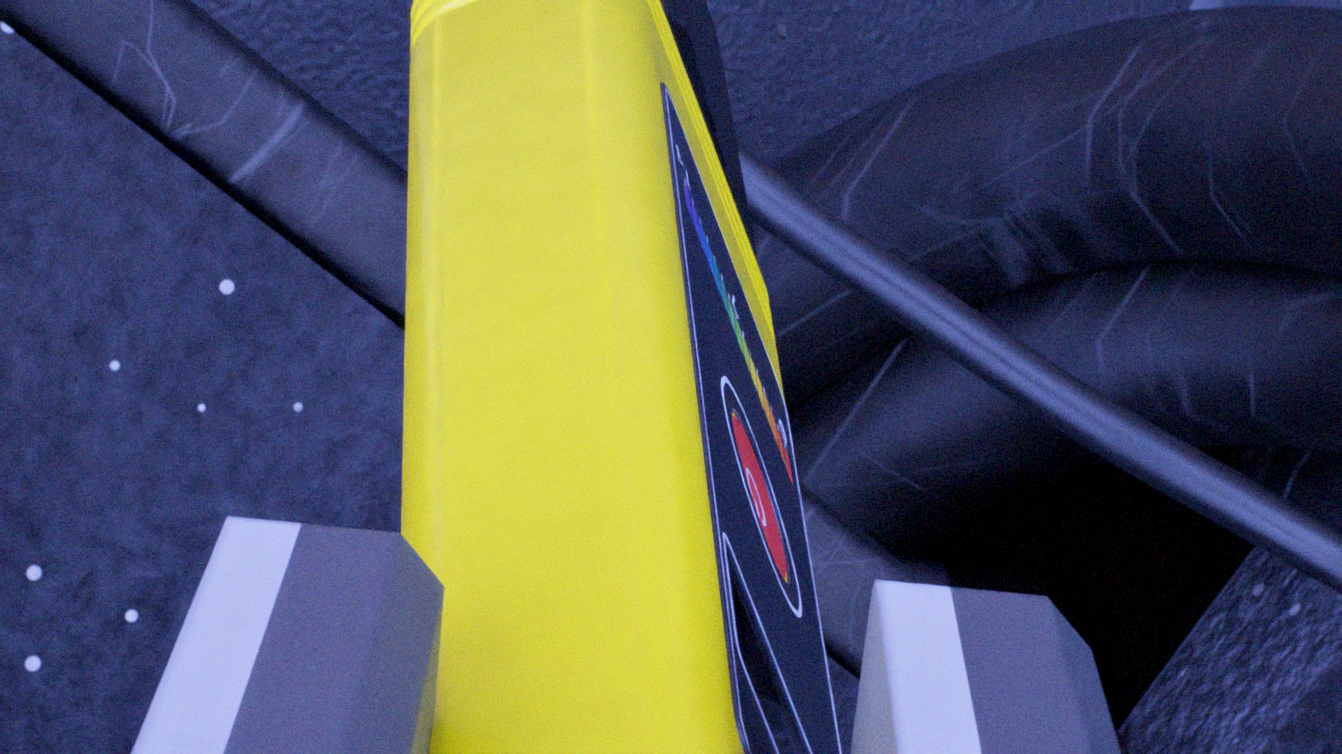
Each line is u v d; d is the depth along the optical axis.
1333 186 0.366
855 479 0.410
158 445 0.349
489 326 0.187
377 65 0.440
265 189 0.348
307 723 0.135
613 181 0.197
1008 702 0.144
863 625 0.378
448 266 0.194
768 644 0.178
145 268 0.346
